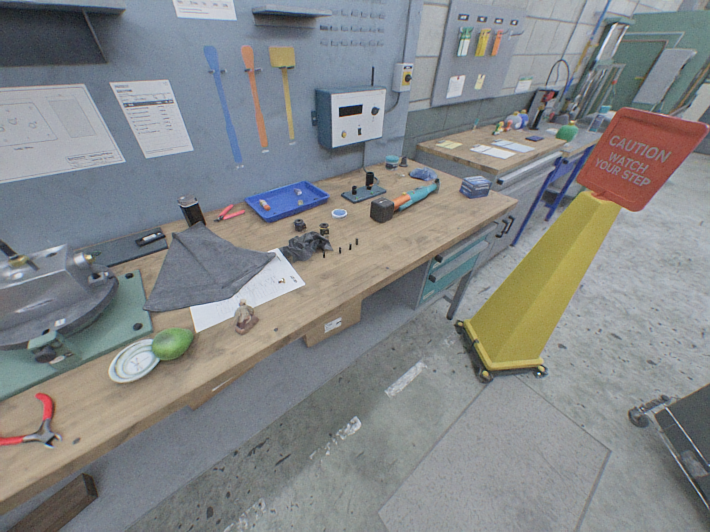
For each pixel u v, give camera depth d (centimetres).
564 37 209.8
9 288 49.4
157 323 64.5
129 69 73.2
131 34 70.1
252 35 86.0
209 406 115.9
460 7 130.5
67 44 64.7
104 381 53.4
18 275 52.1
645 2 271.8
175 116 84.7
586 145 196.1
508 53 173.0
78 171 77.6
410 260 84.4
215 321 65.1
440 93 153.5
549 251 104.6
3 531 85.8
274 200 114.8
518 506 104.7
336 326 141.4
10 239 76.3
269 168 113.4
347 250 88.2
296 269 80.5
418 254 86.9
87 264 60.5
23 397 50.9
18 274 52.0
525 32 175.9
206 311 67.5
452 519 101.6
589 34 232.1
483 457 117.0
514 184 158.6
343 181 132.5
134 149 82.8
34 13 59.8
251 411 114.5
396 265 82.4
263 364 131.3
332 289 74.1
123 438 47.8
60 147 72.9
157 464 99.8
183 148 90.5
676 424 110.4
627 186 82.4
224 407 115.7
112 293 61.3
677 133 70.3
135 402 50.4
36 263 54.2
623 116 82.3
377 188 123.2
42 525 82.8
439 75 145.6
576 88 275.1
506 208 113.0
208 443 105.2
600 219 89.9
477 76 165.9
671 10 335.1
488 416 130.0
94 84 70.7
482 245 124.0
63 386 52.6
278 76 97.0
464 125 188.6
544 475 112.3
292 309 68.4
